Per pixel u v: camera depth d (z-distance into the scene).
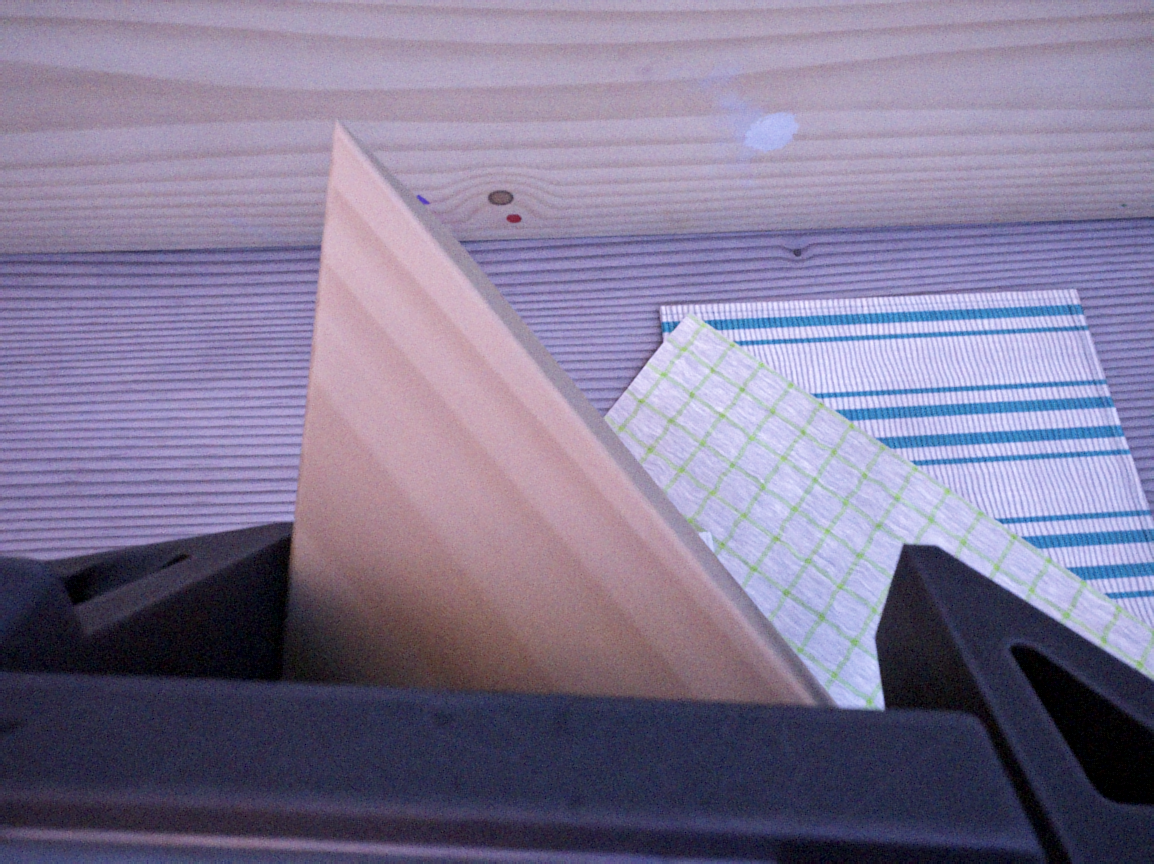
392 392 0.081
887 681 0.096
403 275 0.081
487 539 0.079
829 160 0.365
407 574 0.080
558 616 0.078
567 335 0.390
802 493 0.363
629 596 0.077
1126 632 0.348
